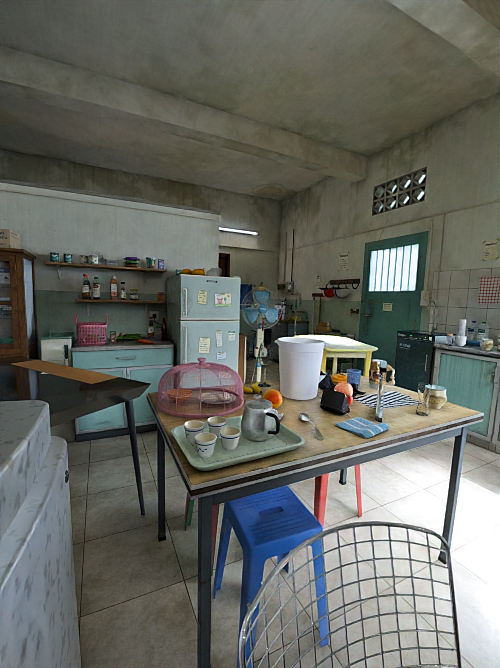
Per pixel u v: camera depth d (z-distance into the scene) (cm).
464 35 196.1
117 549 143.9
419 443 120.3
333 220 501.8
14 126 373.4
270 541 95.6
